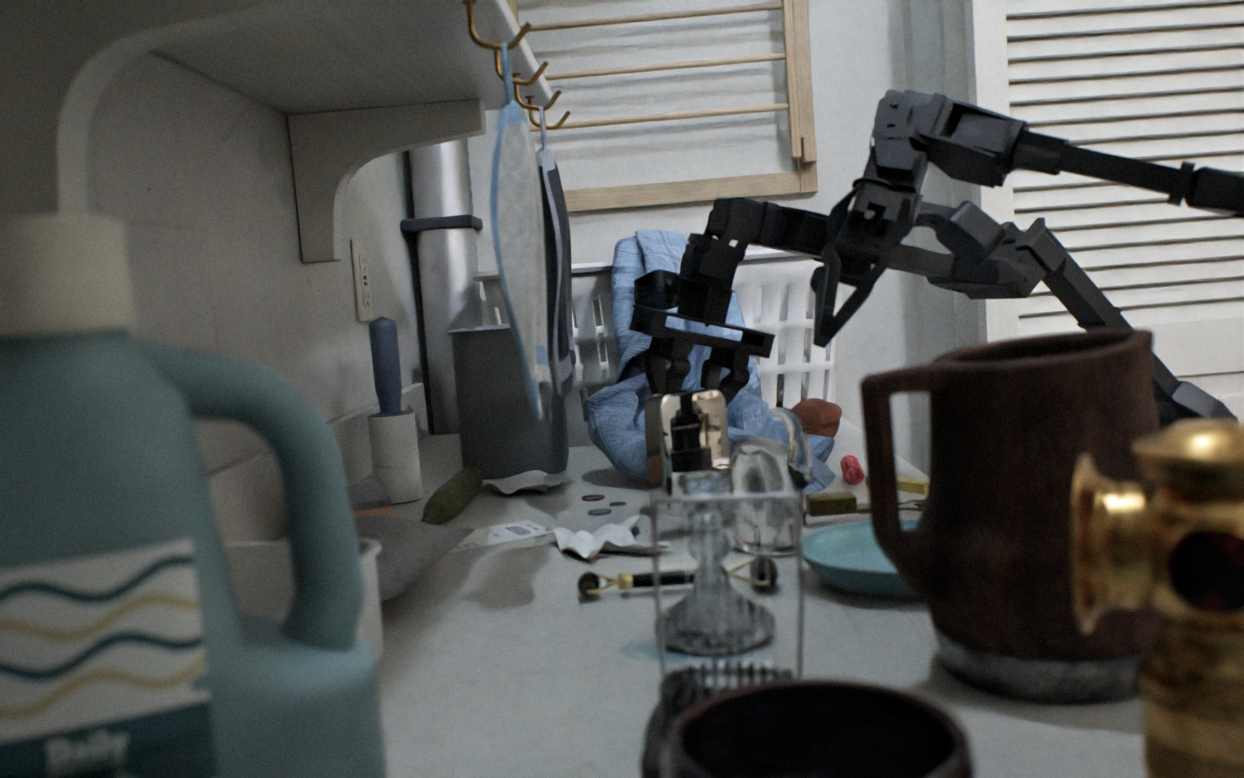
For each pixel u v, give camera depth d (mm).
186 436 393
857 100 1785
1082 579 394
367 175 1546
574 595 771
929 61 1725
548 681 605
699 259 983
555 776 486
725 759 408
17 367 365
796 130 1747
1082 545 393
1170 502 386
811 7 1774
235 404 411
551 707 567
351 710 408
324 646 425
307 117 1201
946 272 1051
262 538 990
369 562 645
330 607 427
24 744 357
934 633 635
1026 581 506
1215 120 1589
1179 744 389
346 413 1328
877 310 1817
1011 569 509
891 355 1823
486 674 624
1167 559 379
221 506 903
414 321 1785
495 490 1184
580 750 511
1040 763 463
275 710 390
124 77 827
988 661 530
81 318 373
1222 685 380
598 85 1805
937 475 556
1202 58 1578
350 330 1400
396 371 1172
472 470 1138
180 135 922
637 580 754
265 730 389
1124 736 482
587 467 1316
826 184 1801
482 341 1265
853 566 770
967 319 1722
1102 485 407
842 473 1152
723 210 995
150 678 371
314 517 424
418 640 696
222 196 1004
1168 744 393
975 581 522
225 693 382
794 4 1757
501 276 738
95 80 656
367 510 992
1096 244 1587
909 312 1814
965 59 1682
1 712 353
